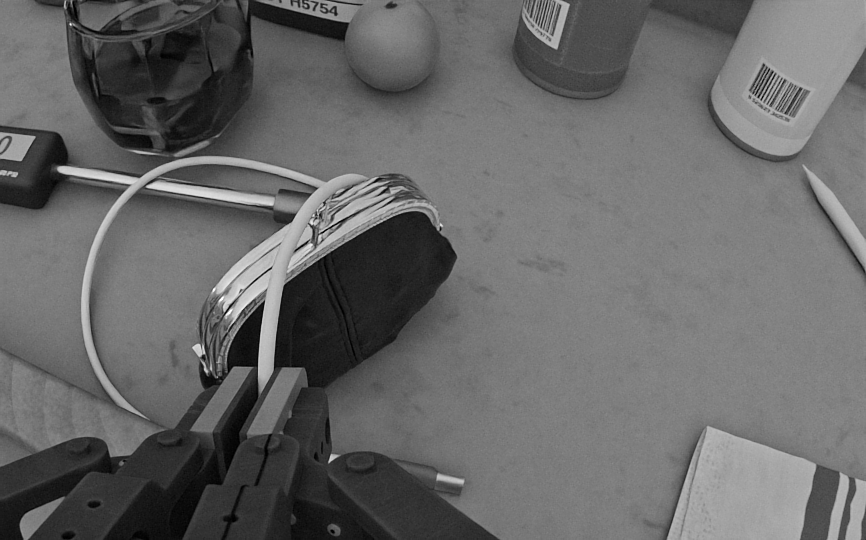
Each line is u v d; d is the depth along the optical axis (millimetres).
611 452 270
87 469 117
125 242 300
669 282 315
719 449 264
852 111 405
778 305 315
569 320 300
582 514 255
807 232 342
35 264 289
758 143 359
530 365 287
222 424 137
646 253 323
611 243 324
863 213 355
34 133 302
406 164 337
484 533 101
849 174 371
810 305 317
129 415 215
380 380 278
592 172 346
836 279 327
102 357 270
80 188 314
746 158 365
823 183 351
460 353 287
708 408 283
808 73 309
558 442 270
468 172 338
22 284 283
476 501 255
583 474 264
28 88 348
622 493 261
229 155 331
